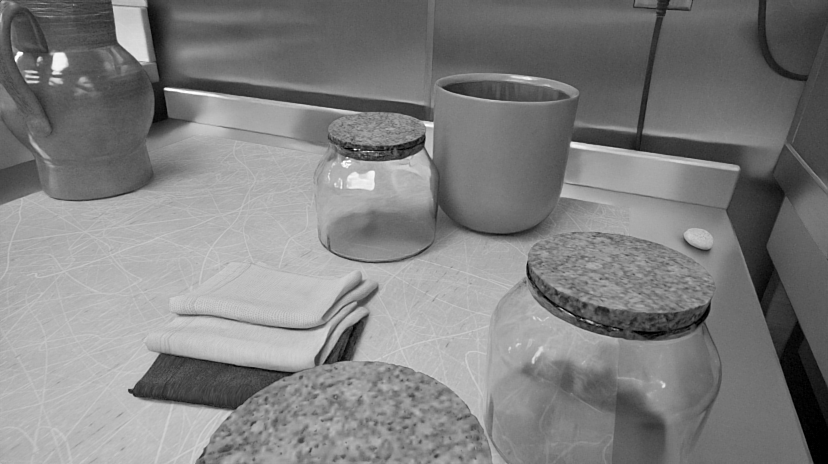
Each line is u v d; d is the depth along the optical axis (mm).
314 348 376
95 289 480
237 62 982
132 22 976
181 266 522
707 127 729
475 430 183
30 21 554
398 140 506
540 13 750
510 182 544
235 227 602
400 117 566
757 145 714
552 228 627
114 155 650
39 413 347
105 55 611
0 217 605
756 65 677
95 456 319
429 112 877
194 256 540
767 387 396
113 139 632
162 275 506
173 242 565
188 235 581
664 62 716
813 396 829
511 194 551
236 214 633
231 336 396
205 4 956
